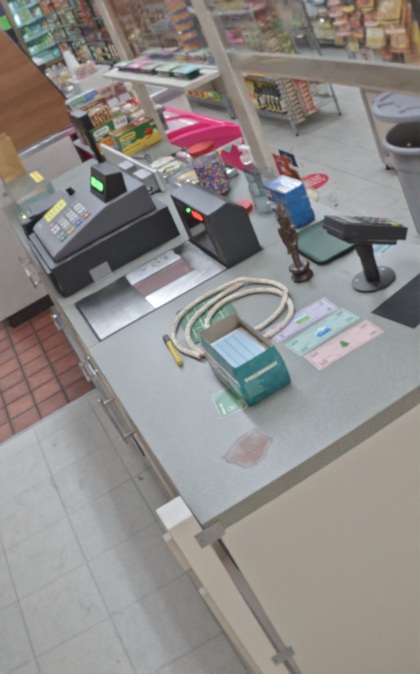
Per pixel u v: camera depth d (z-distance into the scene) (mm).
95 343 1820
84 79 5514
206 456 1309
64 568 2569
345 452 1238
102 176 2090
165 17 7564
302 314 1575
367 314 1486
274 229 1977
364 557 1379
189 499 1232
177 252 2085
